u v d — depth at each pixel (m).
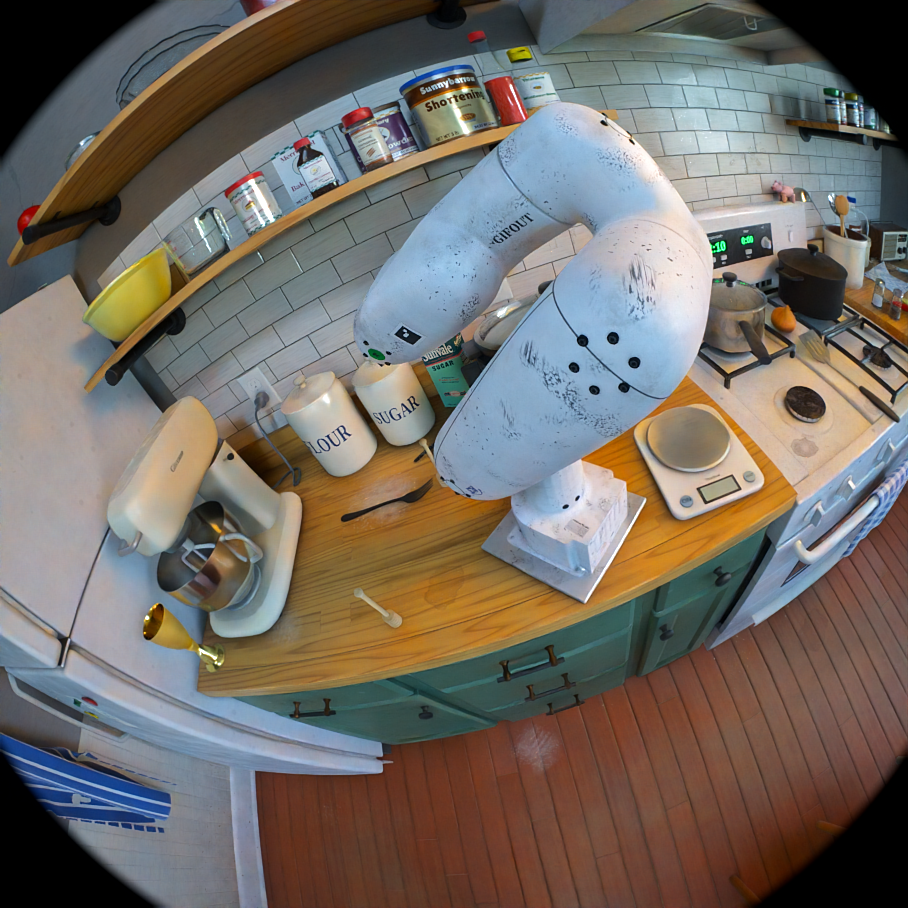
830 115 0.337
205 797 0.828
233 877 0.612
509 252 0.250
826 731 0.549
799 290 0.614
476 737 1.097
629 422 0.176
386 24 0.370
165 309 0.467
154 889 0.335
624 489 0.472
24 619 0.261
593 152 0.157
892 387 0.430
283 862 0.776
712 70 0.423
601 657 0.668
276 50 0.316
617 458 0.603
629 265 0.136
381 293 0.276
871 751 0.386
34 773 0.273
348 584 0.620
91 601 0.418
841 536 0.471
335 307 0.774
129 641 0.465
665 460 0.533
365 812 0.951
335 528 0.728
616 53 0.435
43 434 0.404
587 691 0.890
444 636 0.498
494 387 0.210
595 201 0.181
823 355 0.562
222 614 0.615
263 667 0.544
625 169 0.159
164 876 0.402
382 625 0.542
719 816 0.560
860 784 0.339
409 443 0.817
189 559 0.634
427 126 0.458
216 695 0.549
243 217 0.443
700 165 0.620
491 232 0.233
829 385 0.530
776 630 0.909
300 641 0.564
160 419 0.591
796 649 0.818
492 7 0.364
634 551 0.482
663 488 0.512
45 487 0.389
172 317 0.672
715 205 0.693
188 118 0.379
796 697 0.704
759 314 0.582
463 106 0.421
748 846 0.425
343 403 0.753
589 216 0.194
